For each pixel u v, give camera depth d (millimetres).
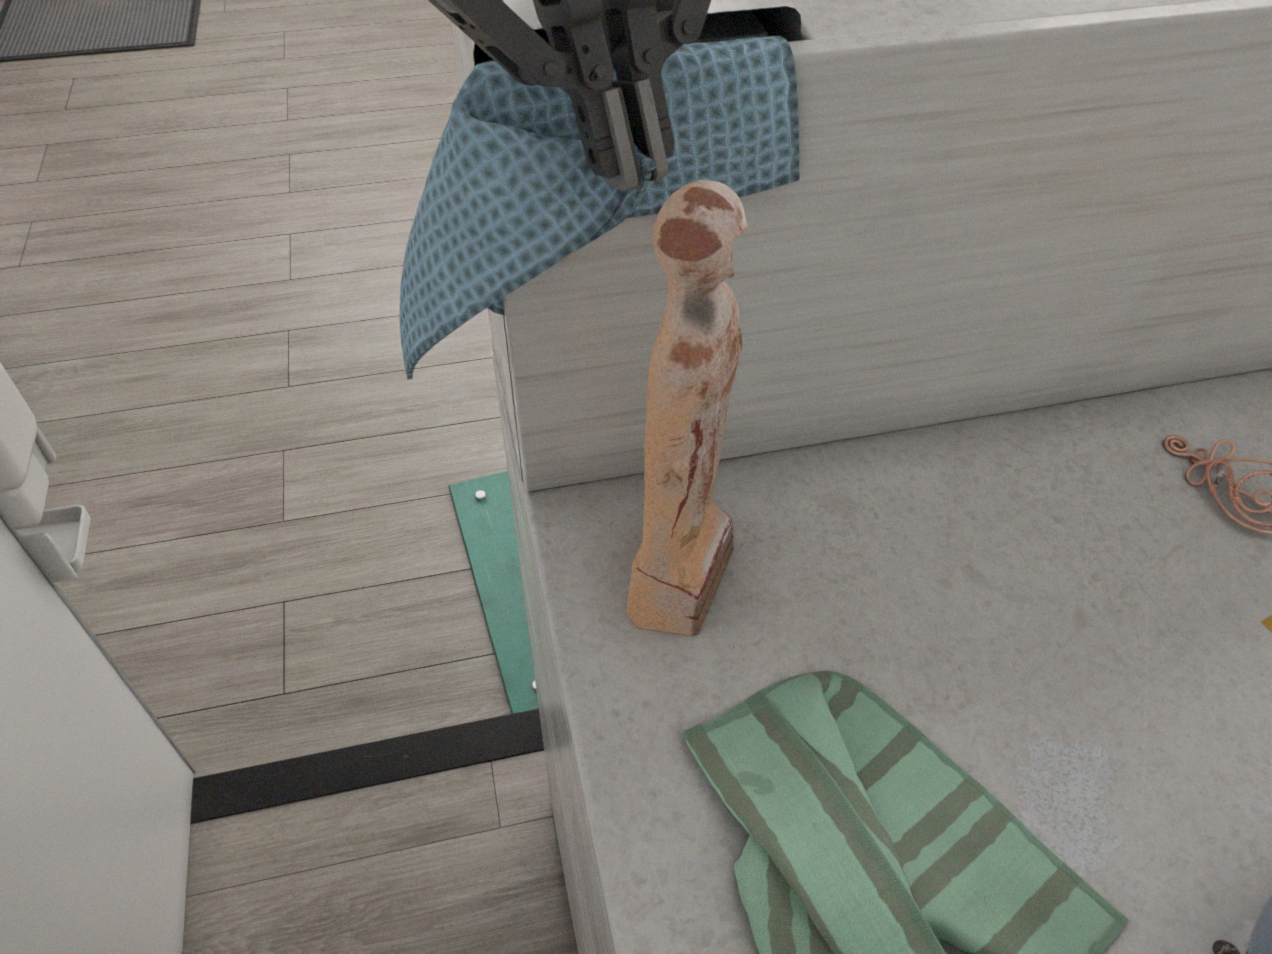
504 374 604
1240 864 447
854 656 515
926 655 516
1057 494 589
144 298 2208
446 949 1188
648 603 511
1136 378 636
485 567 1725
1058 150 484
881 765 472
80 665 1032
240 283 2246
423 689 1582
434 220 427
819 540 564
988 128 465
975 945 411
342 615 1671
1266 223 556
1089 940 423
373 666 1608
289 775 1325
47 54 2922
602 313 495
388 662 1613
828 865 421
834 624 528
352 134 2668
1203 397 646
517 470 627
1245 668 514
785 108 425
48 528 1037
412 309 463
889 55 425
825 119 441
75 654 1025
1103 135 484
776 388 565
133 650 1621
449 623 1663
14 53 2923
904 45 424
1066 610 536
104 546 1758
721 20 438
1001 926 422
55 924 890
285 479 1866
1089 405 639
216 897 1224
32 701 917
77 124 2681
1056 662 514
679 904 432
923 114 451
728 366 414
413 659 1617
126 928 1037
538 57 352
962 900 425
